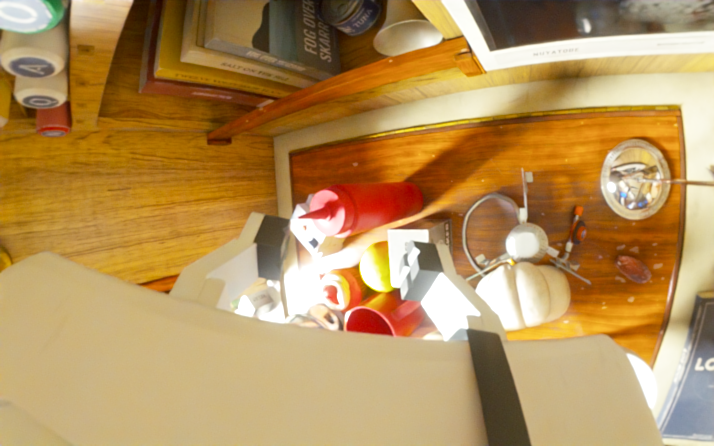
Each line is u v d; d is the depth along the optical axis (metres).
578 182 0.249
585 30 0.104
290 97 0.299
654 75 0.168
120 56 0.296
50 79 0.127
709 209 0.144
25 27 0.064
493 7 0.103
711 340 0.129
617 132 0.211
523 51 0.148
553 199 0.270
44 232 0.244
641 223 0.203
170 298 0.054
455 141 0.338
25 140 0.216
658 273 0.189
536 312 0.208
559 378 0.051
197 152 0.438
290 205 0.553
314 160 0.497
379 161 0.414
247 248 0.082
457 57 0.184
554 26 0.109
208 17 0.225
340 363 0.050
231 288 0.083
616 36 0.100
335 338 0.056
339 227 0.252
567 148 0.252
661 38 0.084
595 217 0.239
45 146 0.241
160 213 0.389
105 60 0.146
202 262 0.072
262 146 0.548
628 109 0.196
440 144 0.352
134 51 0.312
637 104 0.189
